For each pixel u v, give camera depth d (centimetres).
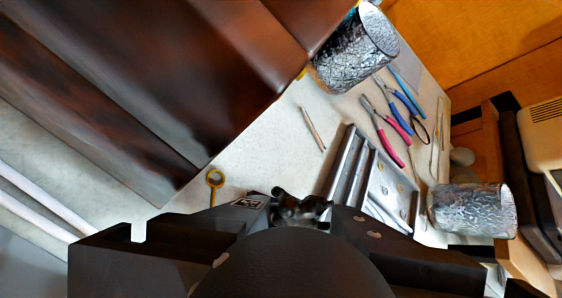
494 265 46.3
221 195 17.8
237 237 7.7
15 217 11.7
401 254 7.0
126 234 8.9
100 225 13.4
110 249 7.0
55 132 11.5
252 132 21.1
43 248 11.9
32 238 11.8
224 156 18.9
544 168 36.1
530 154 38.5
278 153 22.0
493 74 48.6
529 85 47.2
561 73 43.7
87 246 7.1
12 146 12.4
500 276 51.0
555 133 37.5
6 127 12.5
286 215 11.7
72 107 6.8
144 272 6.9
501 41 44.1
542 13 39.2
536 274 33.8
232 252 5.5
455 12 44.0
